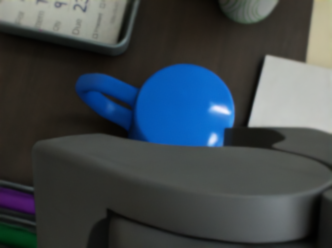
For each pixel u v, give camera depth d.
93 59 0.450
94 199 0.123
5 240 0.397
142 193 0.108
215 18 0.453
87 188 0.125
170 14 0.456
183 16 0.455
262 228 0.099
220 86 0.324
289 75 0.429
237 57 0.444
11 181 0.429
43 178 0.150
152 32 0.453
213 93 0.323
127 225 0.112
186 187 0.102
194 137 0.317
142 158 0.125
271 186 0.103
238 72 0.441
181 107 0.322
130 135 0.366
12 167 0.431
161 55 0.448
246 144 0.181
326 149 0.133
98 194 0.121
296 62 0.432
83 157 0.127
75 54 0.452
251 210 0.098
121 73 0.446
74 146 0.140
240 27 0.450
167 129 0.319
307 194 0.099
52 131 0.437
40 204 0.159
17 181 0.428
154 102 0.323
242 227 0.099
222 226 0.100
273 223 0.099
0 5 0.458
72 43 0.435
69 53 0.452
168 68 0.328
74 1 0.456
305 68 0.430
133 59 0.448
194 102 0.322
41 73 0.449
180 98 0.323
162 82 0.326
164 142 0.317
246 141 0.181
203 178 0.108
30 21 0.454
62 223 0.141
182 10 0.456
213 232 0.101
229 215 0.099
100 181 0.119
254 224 0.099
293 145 0.137
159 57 0.448
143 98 0.324
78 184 0.128
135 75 0.445
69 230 0.138
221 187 0.102
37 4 0.457
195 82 0.325
